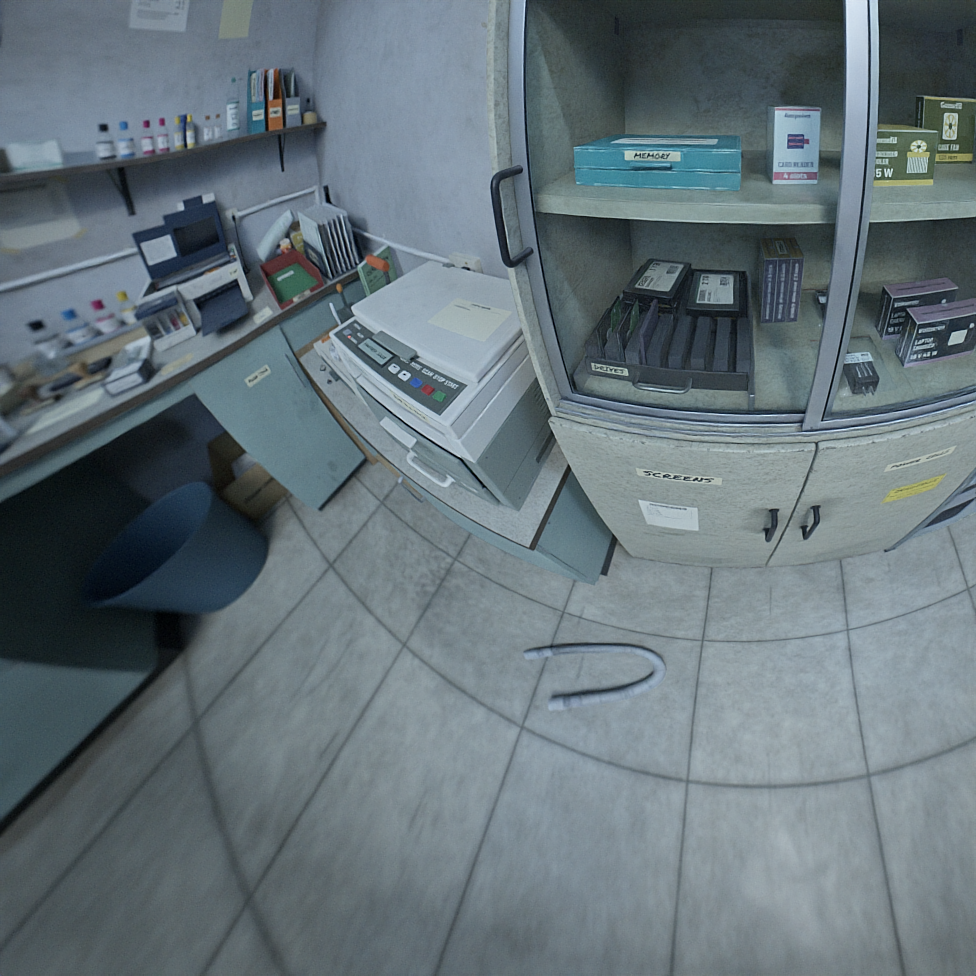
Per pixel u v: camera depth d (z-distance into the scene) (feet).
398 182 2.747
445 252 2.802
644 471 1.168
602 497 1.261
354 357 0.914
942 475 1.113
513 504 0.980
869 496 1.148
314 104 2.783
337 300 1.986
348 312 1.859
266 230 1.546
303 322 1.289
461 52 2.501
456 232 2.751
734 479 1.143
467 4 2.439
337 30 2.589
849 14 0.934
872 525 1.228
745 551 1.336
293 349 0.928
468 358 1.250
